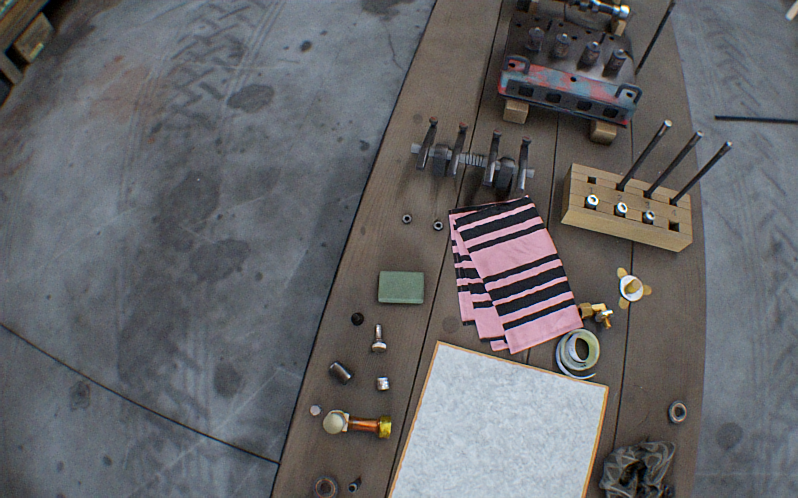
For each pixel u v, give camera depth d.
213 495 1.154
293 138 1.695
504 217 0.644
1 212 1.570
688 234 0.600
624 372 0.562
